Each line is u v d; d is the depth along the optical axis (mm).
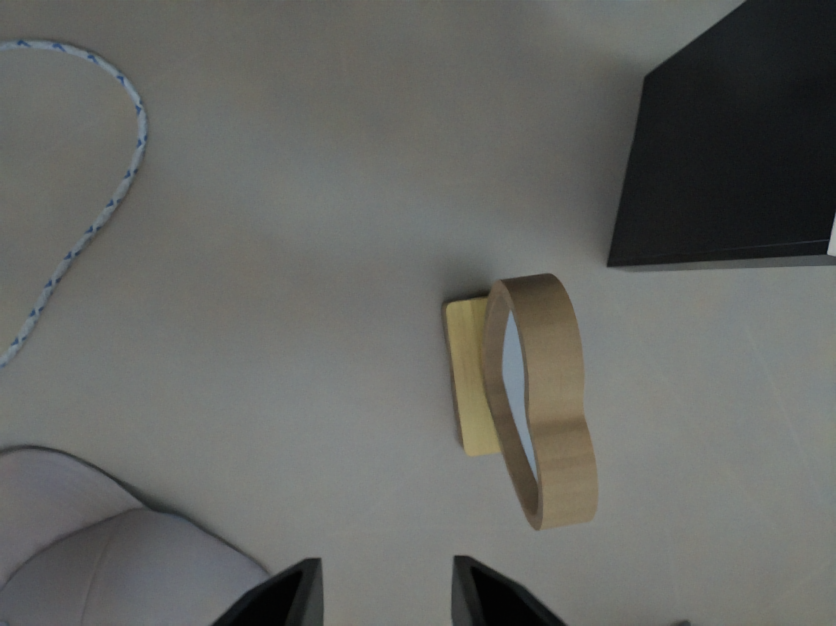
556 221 426
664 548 449
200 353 411
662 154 374
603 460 440
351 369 420
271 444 419
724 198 296
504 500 436
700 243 311
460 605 101
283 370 417
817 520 458
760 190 269
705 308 440
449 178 418
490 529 436
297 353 417
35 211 396
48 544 377
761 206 266
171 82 398
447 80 414
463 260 422
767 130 272
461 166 418
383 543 430
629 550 446
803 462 454
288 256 412
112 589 337
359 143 411
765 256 257
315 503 424
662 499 446
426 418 427
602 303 433
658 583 450
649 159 392
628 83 425
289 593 105
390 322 421
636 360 438
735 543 453
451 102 415
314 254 413
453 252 421
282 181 409
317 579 106
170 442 413
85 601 329
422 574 434
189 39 398
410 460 428
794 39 266
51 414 405
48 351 402
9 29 388
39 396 404
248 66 402
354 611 432
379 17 407
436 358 425
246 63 402
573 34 419
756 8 299
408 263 419
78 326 403
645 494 445
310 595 97
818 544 459
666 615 452
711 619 456
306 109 407
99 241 401
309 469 422
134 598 338
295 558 425
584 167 426
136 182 401
